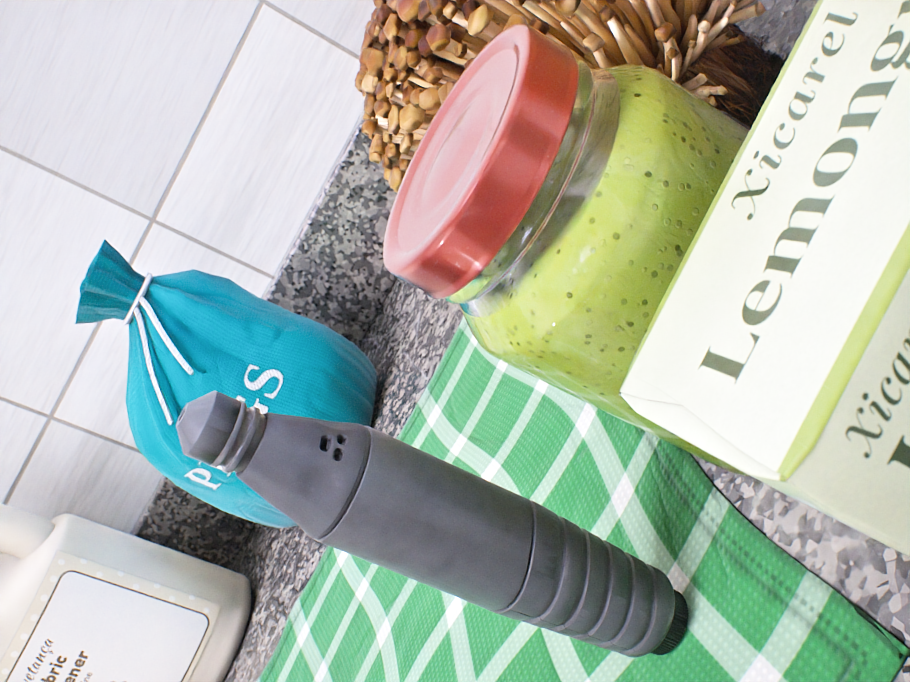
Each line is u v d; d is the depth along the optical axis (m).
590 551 0.248
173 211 0.629
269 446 0.220
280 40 0.606
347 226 0.636
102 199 0.619
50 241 0.622
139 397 0.540
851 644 0.214
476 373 0.463
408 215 0.243
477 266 0.214
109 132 0.606
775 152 0.188
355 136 0.617
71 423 0.665
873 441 0.148
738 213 0.190
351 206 0.632
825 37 0.191
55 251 0.624
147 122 0.608
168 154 0.617
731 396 0.167
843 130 0.173
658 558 0.284
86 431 0.669
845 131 0.172
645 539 0.293
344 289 0.650
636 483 0.309
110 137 0.607
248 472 0.221
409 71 0.307
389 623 0.426
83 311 0.532
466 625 0.366
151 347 0.533
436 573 0.233
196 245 0.640
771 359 0.162
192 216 0.633
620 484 0.317
